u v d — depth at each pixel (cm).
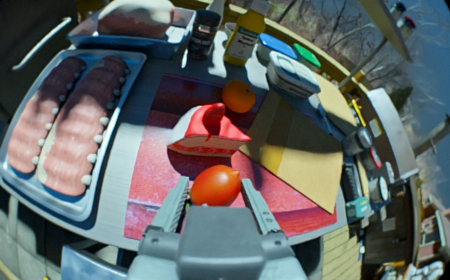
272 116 32.9
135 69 28.7
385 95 48.7
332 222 25.1
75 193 14.4
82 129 17.5
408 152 32.8
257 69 42.2
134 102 25.2
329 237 116.1
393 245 68.9
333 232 120.3
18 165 10.2
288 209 23.9
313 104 44.1
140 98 26.0
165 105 26.5
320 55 89.3
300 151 30.8
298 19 724.9
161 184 20.2
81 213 13.6
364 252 109.9
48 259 39.4
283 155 28.7
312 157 31.2
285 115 34.7
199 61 35.9
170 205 11.7
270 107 34.2
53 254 44.5
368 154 38.1
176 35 39.6
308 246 106.6
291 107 37.2
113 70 24.3
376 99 52.1
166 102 26.8
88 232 13.6
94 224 14.5
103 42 25.4
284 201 24.5
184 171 22.1
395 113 42.6
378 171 41.8
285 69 36.2
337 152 33.6
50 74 18.4
